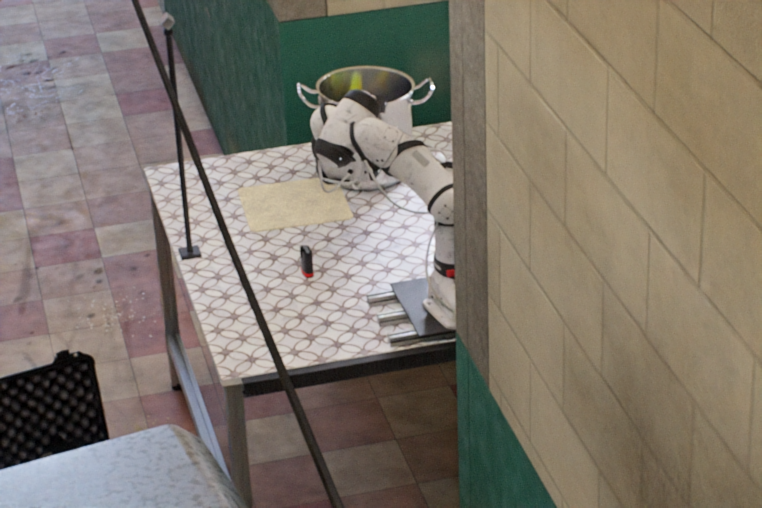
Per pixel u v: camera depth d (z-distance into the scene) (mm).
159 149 8026
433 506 5763
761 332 2662
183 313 6828
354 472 5933
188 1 8320
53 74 8771
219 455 5655
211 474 4302
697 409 2956
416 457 5990
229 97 7525
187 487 4236
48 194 7700
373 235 5580
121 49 8999
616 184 3165
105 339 6693
